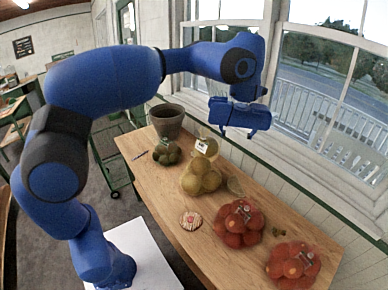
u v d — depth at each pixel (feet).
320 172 2.030
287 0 1.688
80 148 0.626
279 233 1.889
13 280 2.252
